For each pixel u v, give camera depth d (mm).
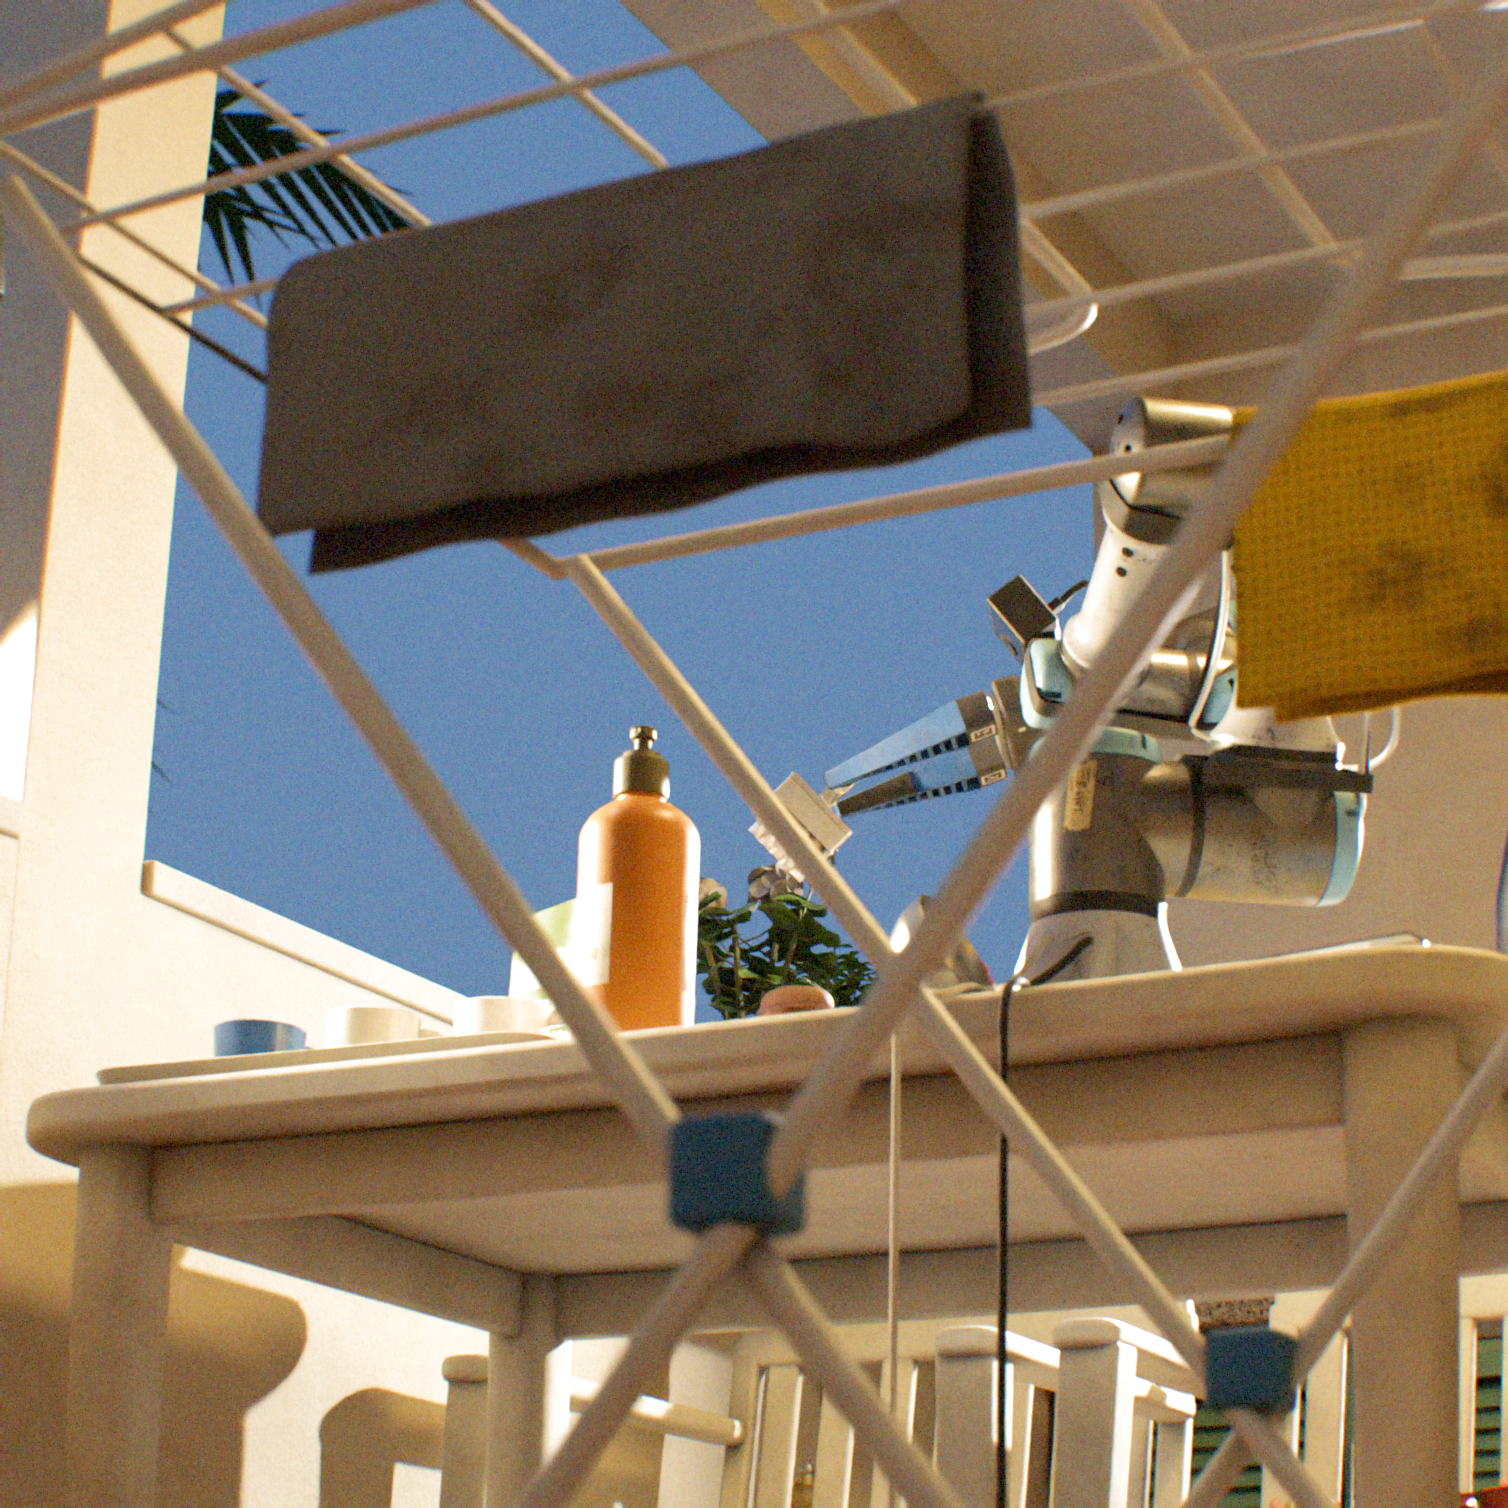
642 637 1661
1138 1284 1426
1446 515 1476
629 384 1282
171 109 2781
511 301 1328
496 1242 2581
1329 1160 2218
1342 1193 2328
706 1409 3317
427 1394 2872
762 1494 3176
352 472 1341
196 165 2805
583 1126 2101
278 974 2763
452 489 1315
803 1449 3494
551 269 1322
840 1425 3170
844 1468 3147
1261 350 5033
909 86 4277
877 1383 3674
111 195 2689
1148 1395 2873
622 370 1284
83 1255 2245
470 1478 2776
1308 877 2133
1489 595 1453
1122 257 4918
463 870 1093
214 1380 2602
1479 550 1461
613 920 2122
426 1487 2849
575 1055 2042
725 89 4085
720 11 3905
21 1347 2397
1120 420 2129
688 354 1279
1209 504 980
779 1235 1001
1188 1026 1865
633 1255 2619
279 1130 2199
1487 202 4696
